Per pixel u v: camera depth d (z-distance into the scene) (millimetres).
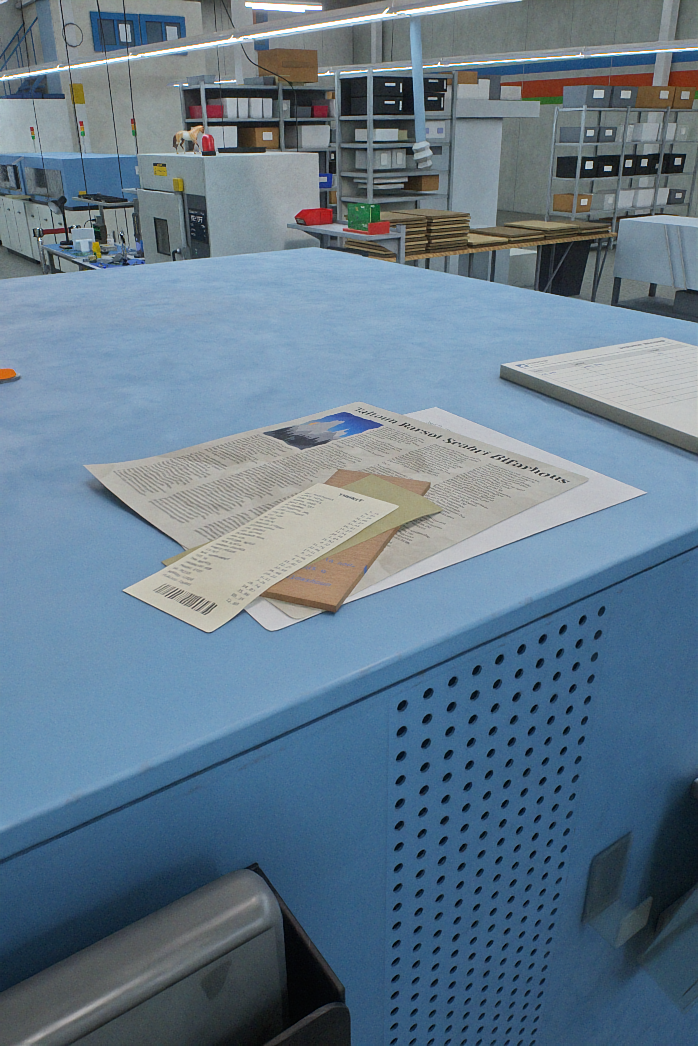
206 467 556
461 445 593
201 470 552
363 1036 469
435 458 570
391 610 394
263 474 546
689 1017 865
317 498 499
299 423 642
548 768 477
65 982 265
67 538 467
